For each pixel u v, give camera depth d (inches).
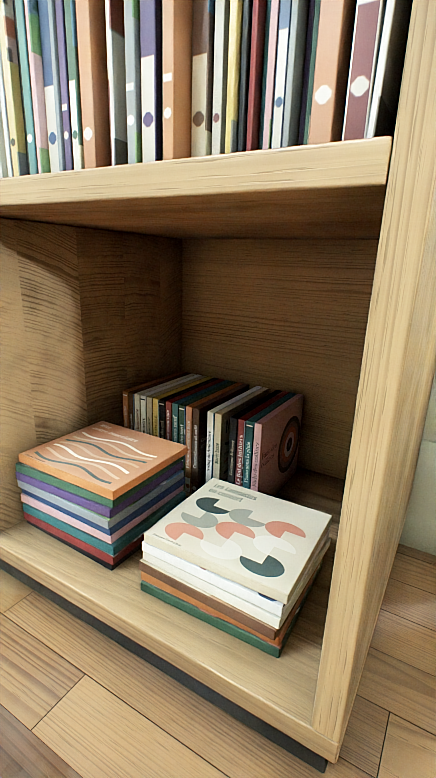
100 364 21.84
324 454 24.53
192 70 9.38
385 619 18.60
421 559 22.57
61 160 11.52
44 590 18.92
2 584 19.75
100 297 21.01
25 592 19.33
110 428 21.02
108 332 21.92
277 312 23.92
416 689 15.54
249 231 18.35
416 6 6.43
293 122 8.47
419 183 6.96
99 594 15.32
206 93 9.35
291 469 24.09
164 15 8.76
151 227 18.21
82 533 16.82
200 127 9.60
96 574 16.29
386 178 7.22
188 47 9.24
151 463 17.55
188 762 13.00
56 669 15.78
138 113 9.80
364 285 21.17
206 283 25.87
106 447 18.88
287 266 22.98
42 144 11.64
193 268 26.09
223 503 17.02
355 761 13.20
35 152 11.75
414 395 11.38
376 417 8.25
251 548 14.39
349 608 9.62
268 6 8.32
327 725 10.80
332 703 10.54
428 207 6.98
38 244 17.54
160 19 9.22
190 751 13.30
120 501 15.96
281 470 22.54
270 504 17.08
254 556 14.00
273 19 8.18
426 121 6.71
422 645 17.38
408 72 6.68
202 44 9.12
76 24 10.47
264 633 12.84
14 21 11.36
